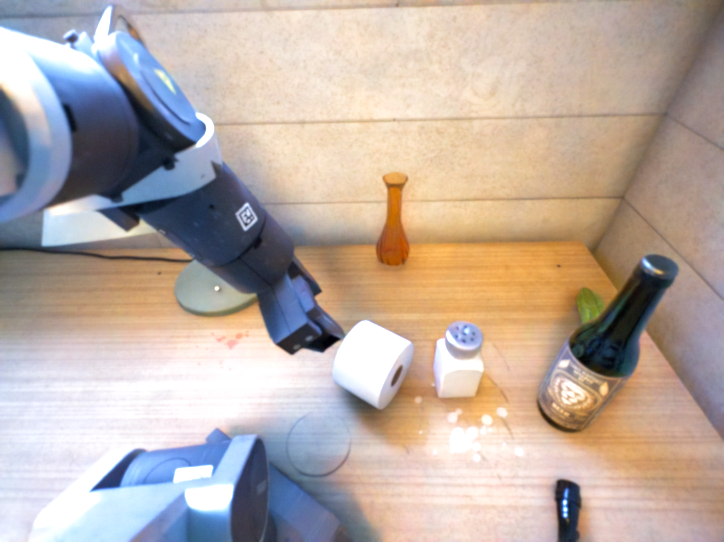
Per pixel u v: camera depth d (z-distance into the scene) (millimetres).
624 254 639
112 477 212
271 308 254
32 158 105
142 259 666
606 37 482
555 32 479
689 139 507
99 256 673
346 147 583
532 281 605
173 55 498
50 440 431
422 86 523
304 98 534
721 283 464
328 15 468
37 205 116
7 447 426
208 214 212
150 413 452
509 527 357
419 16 468
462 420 436
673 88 523
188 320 561
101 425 442
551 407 408
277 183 625
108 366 504
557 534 344
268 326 246
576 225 680
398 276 621
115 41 162
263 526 235
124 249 694
